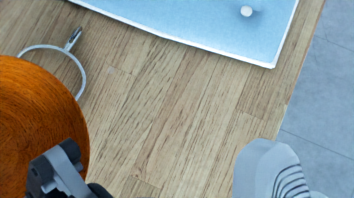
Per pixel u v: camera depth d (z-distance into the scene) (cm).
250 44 69.8
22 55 68.9
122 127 67.7
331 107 170.0
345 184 161.8
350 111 169.9
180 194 65.3
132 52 71.3
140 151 66.8
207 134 68.2
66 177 29.0
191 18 69.9
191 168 66.5
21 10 72.2
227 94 70.2
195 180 66.1
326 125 167.8
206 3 70.2
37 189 31.1
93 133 67.2
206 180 66.2
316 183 161.3
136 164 66.2
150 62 71.0
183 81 70.4
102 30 72.0
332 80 173.1
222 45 70.1
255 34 70.0
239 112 69.5
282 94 70.7
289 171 24.8
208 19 69.9
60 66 69.9
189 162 66.8
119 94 69.1
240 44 69.8
